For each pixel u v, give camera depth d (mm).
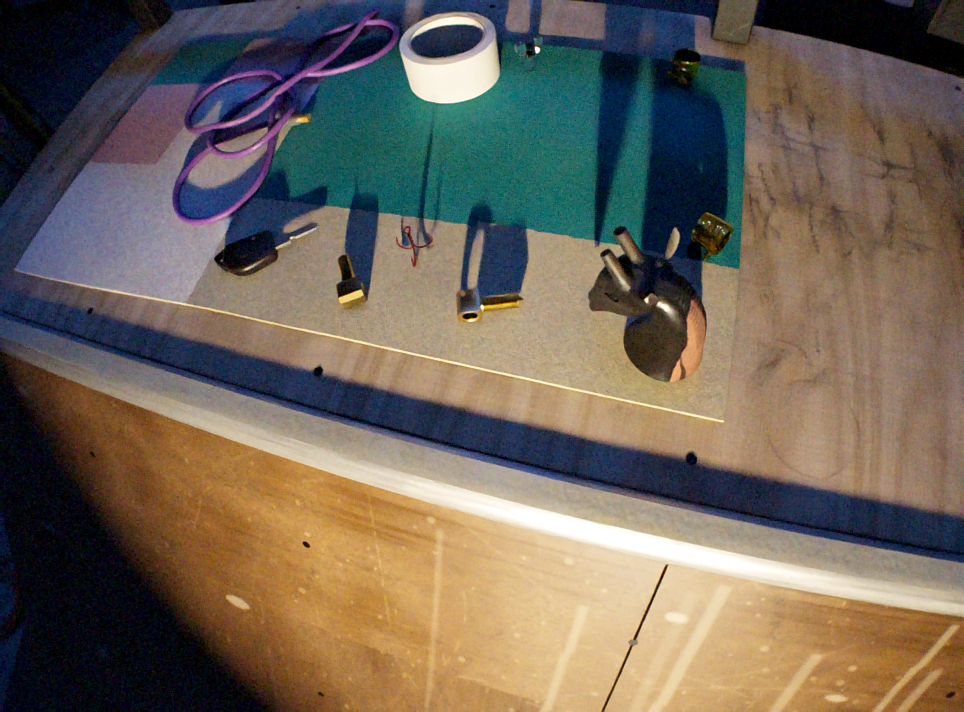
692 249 430
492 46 507
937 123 471
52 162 622
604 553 367
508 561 397
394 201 490
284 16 676
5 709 869
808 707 380
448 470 379
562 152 492
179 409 433
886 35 655
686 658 393
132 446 490
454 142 514
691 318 335
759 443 366
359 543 440
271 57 626
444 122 528
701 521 343
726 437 371
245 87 605
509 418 397
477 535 394
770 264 423
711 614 366
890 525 328
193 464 467
